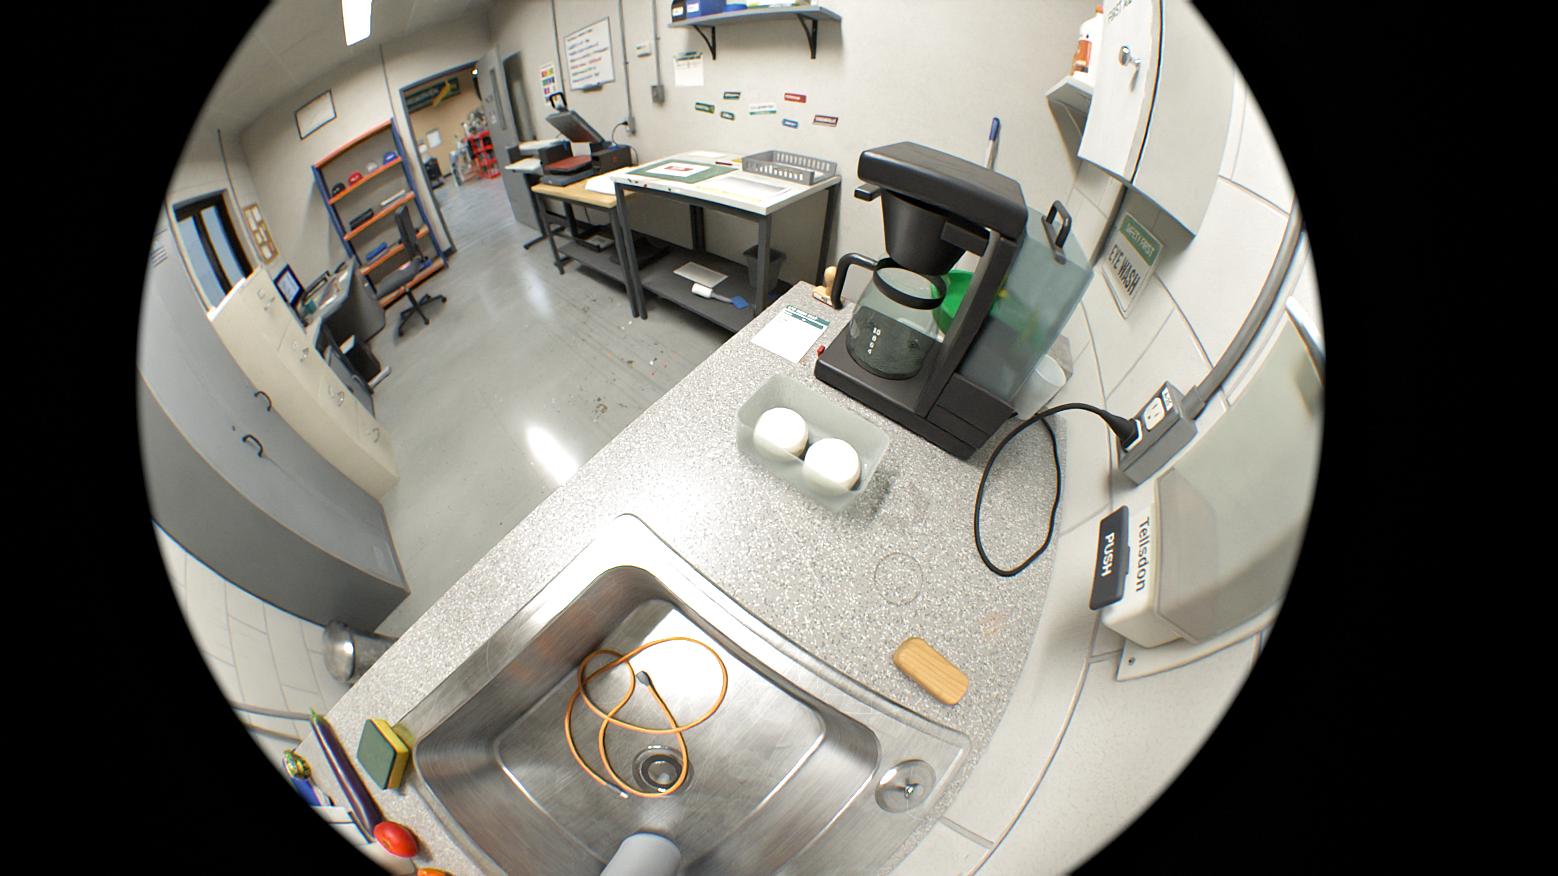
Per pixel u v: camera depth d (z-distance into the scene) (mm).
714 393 511
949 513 371
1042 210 861
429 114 6556
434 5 1018
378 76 1285
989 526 351
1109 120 217
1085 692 113
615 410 1627
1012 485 385
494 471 1382
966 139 910
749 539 368
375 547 885
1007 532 341
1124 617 92
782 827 172
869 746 214
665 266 2098
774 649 284
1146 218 271
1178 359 179
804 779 246
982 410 350
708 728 328
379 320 2174
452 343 2025
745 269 1994
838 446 405
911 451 436
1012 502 368
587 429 1553
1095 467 309
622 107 1828
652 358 1861
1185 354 166
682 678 379
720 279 1911
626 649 405
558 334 2025
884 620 296
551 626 295
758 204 1055
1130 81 123
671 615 444
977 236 258
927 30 703
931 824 113
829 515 383
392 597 838
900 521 371
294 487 540
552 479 1373
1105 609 114
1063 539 309
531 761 254
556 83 1994
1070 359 513
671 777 269
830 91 1114
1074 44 371
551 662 321
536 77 2066
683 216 2169
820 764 257
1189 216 135
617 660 384
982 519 359
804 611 311
